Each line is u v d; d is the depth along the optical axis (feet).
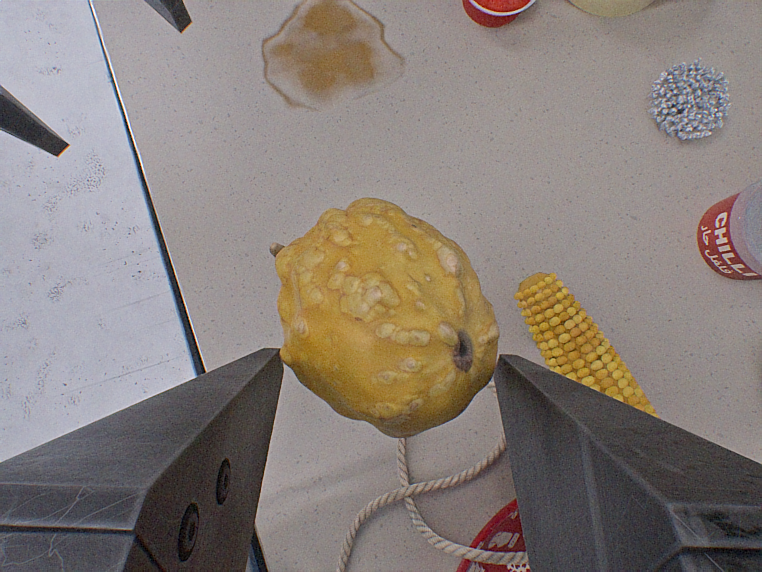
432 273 0.427
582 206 1.269
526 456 0.405
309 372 0.463
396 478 1.199
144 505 0.211
